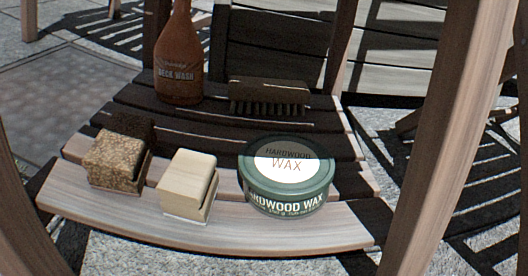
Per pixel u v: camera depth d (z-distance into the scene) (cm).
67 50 29.8
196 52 29.3
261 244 14.1
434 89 17.5
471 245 29.3
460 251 27.9
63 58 26.7
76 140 10.3
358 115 66.1
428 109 17.6
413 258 16.1
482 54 15.7
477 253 27.6
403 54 71.3
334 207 21.7
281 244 15.0
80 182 7.3
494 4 15.7
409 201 17.1
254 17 55.1
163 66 25.7
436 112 16.8
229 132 27.4
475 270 24.3
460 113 15.6
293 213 18.2
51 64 22.0
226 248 12.1
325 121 38.9
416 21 71.8
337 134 36.1
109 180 9.4
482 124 16.8
